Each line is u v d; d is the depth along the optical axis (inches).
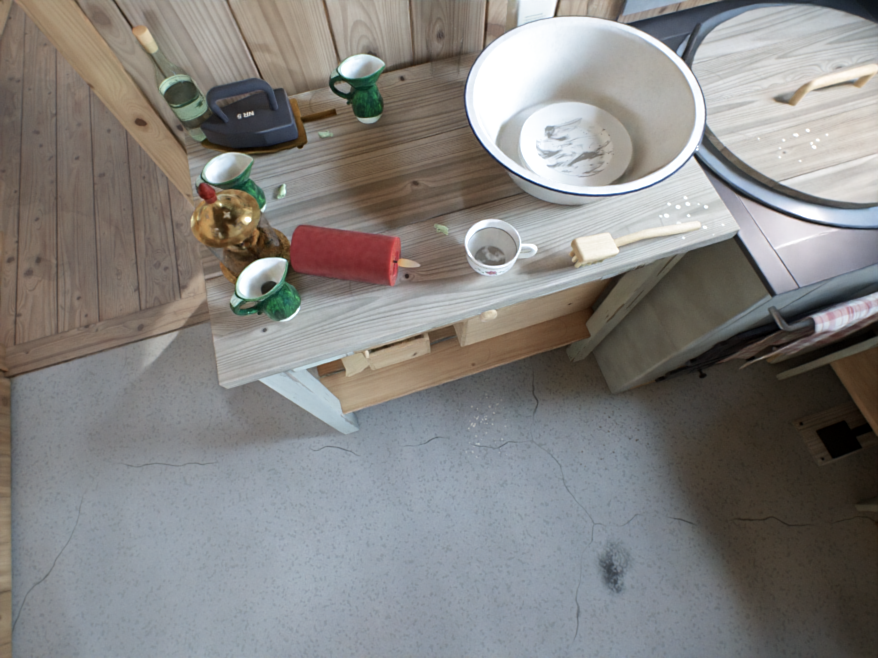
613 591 49.18
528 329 50.31
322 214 29.96
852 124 31.91
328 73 34.24
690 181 30.50
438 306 27.43
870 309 32.77
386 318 27.19
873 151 31.02
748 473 53.40
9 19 84.24
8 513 52.02
